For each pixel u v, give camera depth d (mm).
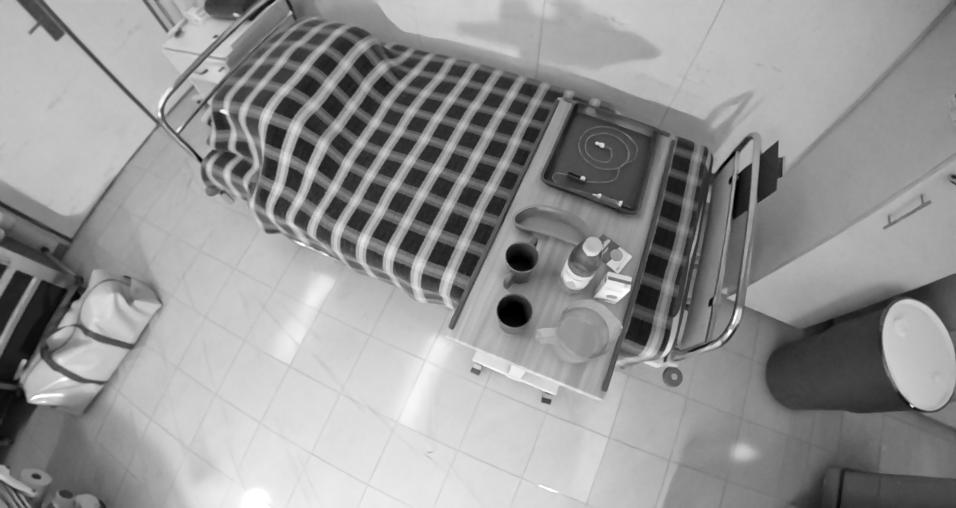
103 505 1349
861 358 1041
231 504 1408
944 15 667
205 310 1727
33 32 1245
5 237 1366
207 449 1488
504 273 873
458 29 1525
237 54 1421
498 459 1500
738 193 1216
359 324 1706
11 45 1171
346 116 1326
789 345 1534
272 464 1477
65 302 1576
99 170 1922
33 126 1442
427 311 1729
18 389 1383
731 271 1699
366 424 1548
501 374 1627
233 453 1487
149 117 2122
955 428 1442
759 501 1407
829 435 1493
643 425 1542
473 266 1155
